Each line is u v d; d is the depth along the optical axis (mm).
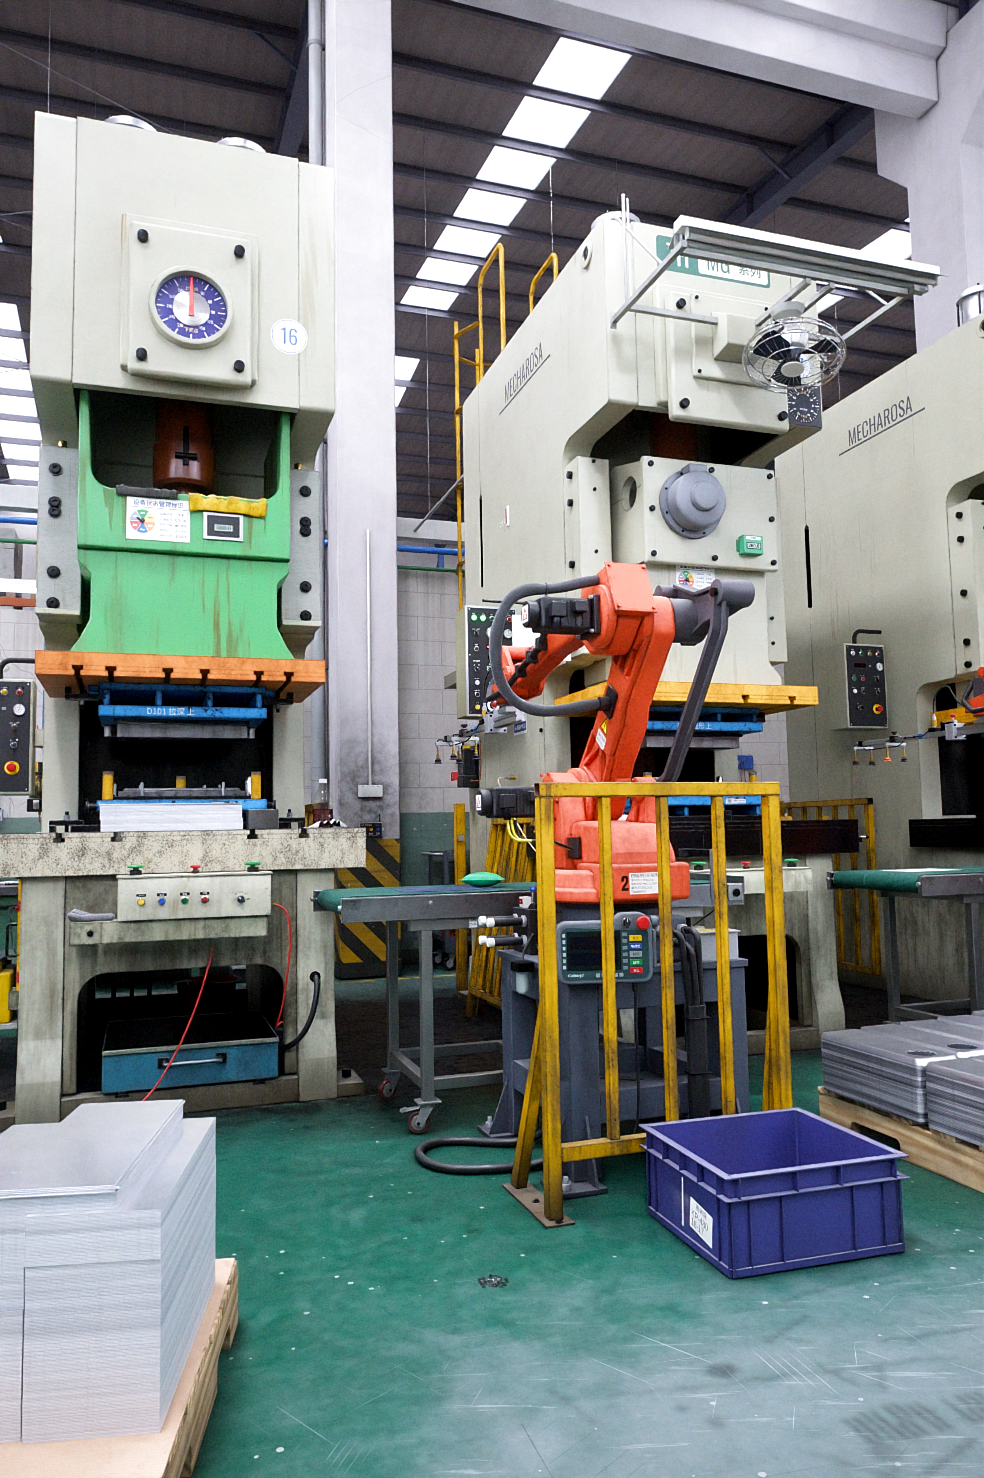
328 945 4141
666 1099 2876
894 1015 4802
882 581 6471
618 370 4708
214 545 4161
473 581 6557
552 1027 2762
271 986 4868
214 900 3784
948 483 5949
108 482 4717
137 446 4754
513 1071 3464
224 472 4873
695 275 4889
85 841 3836
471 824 6543
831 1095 3500
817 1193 2437
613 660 3379
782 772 9416
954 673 5890
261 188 4239
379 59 8075
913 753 6196
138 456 4751
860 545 6673
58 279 3946
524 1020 3496
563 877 3286
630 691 3288
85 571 4088
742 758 9275
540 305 5495
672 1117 2858
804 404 5023
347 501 7671
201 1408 1758
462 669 5591
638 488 4901
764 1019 5215
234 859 4004
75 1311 1558
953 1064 3030
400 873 7566
